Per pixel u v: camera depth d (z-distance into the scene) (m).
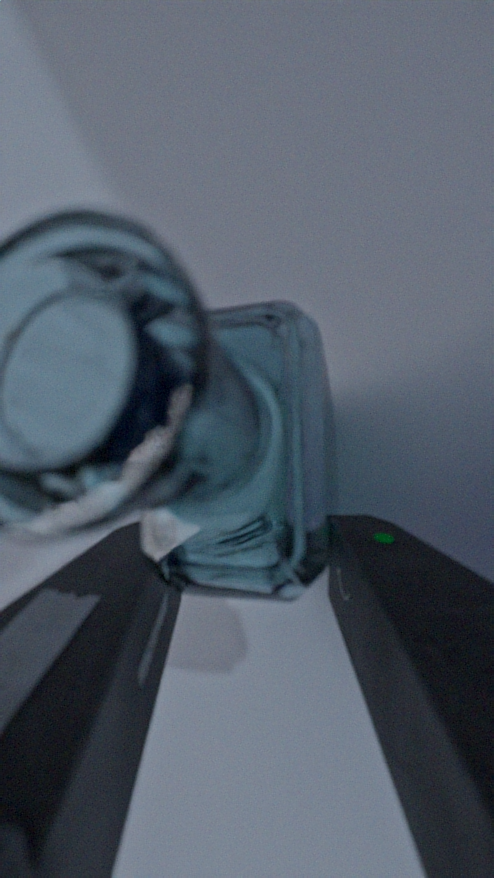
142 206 0.244
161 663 0.081
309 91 0.223
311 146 0.218
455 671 0.052
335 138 0.215
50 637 0.060
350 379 0.194
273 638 0.188
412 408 0.185
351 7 0.223
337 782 0.172
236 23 0.244
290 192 0.218
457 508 0.174
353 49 0.219
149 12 0.265
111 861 0.050
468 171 0.192
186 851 0.186
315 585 0.186
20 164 0.279
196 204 0.234
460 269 0.187
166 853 0.188
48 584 0.075
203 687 0.194
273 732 0.182
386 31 0.215
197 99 0.244
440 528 0.175
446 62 0.203
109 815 0.050
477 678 0.051
